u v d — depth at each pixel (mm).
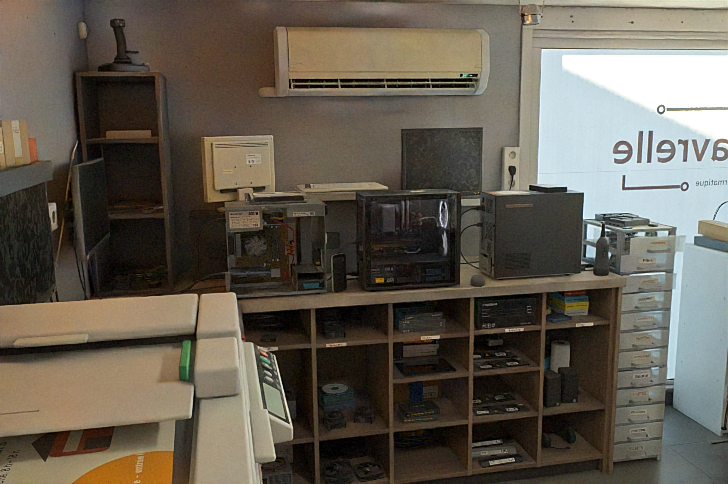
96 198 2512
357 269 2981
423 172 3216
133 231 3148
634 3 3386
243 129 3215
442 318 2979
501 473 3150
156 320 861
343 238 3153
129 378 741
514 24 3397
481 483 3137
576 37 3470
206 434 647
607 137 3646
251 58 3168
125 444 655
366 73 3076
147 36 3060
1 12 1823
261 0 3133
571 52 3522
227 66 3152
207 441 633
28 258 1606
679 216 3819
